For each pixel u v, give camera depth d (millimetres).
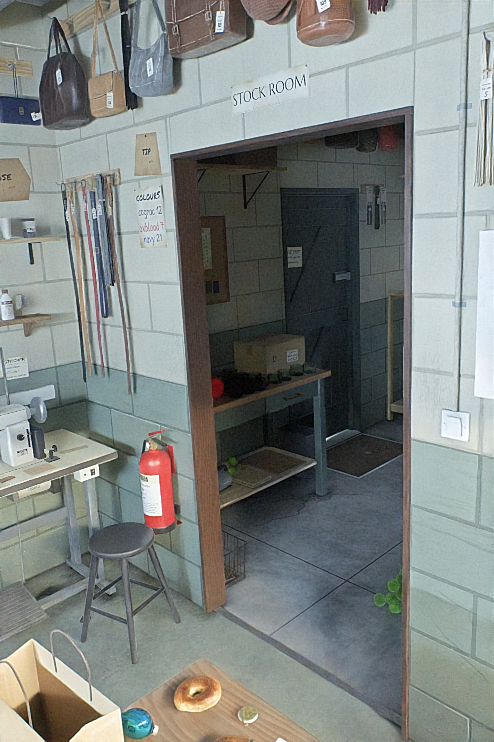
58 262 3183
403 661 2078
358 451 4846
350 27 1661
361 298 5109
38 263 3106
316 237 4727
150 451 2787
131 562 3379
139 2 2294
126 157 2684
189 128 2353
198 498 2769
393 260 5377
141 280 2783
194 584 2958
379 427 5397
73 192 3064
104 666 2587
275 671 2505
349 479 4339
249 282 4171
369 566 3231
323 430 4019
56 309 3207
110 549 2602
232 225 3998
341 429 5302
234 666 2546
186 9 2034
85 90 2659
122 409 3130
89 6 2635
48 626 2874
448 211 1667
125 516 3326
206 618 2871
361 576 3144
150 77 2246
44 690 1136
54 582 3239
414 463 1906
